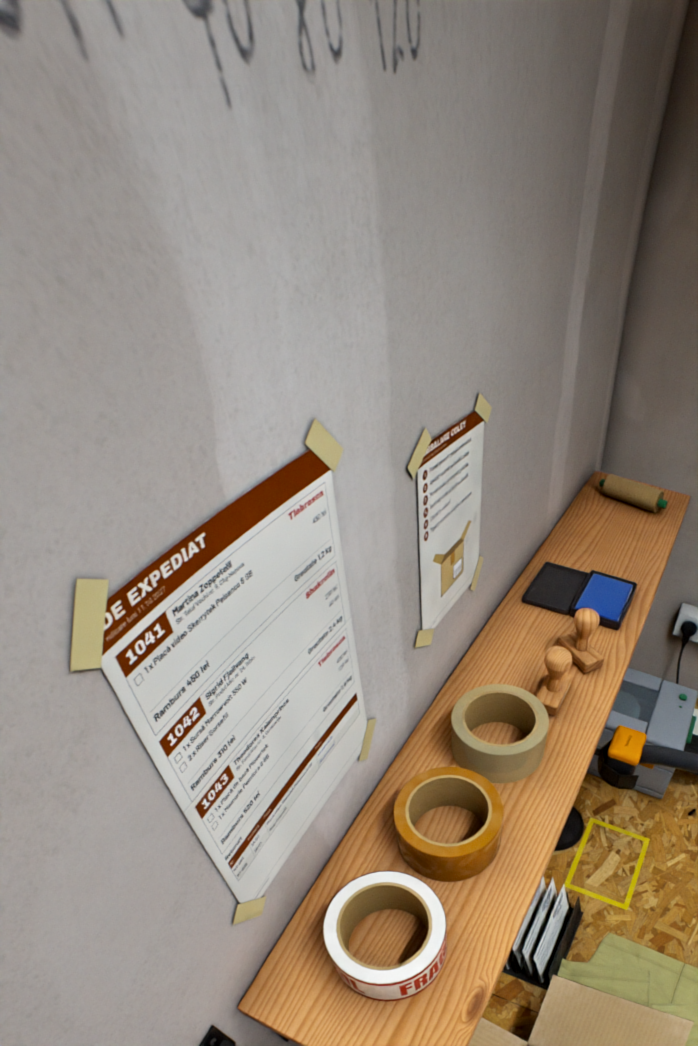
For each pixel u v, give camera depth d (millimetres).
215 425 266
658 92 689
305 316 287
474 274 427
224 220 226
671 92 729
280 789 465
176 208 208
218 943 451
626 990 1040
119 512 237
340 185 275
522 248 485
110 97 184
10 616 207
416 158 319
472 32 336
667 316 896
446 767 603
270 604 369
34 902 264
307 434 334
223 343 248
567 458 903
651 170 771
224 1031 503
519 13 375
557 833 617
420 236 348
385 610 527
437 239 365
